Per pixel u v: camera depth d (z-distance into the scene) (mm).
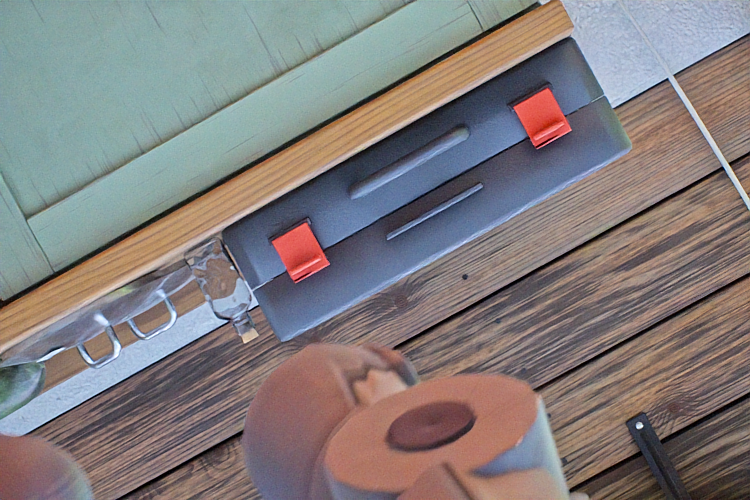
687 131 2369
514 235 2388
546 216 2385
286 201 1935
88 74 1922
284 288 1939
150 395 2426
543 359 2393
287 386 188
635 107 2372
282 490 185
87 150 1926
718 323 2377
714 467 2385
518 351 2394
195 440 2425
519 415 168
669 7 2362
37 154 1929
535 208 2385
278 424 186
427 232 1928
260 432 189
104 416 2431
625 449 2391
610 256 2382
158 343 2421
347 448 171
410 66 1894
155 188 1915
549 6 1860
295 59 1909
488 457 163
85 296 1901
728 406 2392
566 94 1913
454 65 1868
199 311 2416
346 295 1935
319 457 178
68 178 1928
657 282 2380
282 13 1907
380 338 2404
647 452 2383
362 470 167
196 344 2420
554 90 1913
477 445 165
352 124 1877
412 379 195
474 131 1920
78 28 1921
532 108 1904
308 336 2410
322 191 1932
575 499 170
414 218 1912
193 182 1913
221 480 2425
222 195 1888
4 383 2094
